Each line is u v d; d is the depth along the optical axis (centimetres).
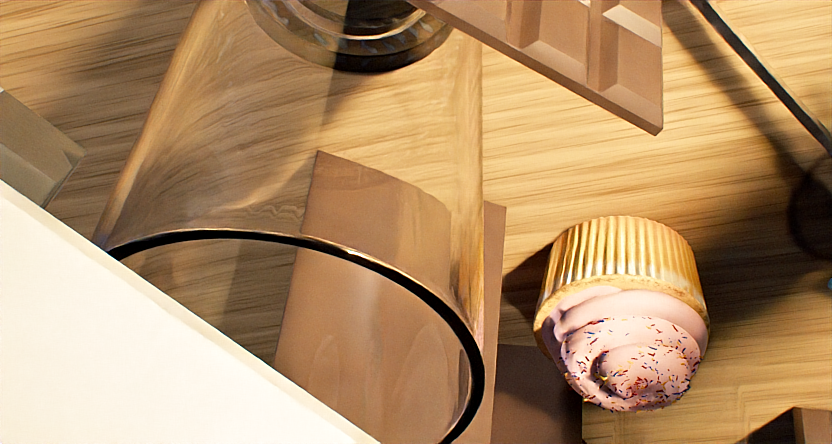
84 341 6.4
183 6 39.8
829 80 39.7
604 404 44.8
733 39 37.6
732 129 41.6
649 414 54.5
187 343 7.2
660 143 42.4
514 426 49.1
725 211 44.6
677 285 43.3
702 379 52.2
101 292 7.0
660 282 42.9
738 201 44.1
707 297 48.2
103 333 6.6
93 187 46.7
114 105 43.4
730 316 49.0
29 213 7.3
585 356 43.3
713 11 36.9
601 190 44.4
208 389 6.9
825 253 45.8
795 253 45.9
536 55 24.0
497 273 43.4
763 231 45.2
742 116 41.2
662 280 43.0
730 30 37.4
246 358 7.8
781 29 38.4
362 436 8.0
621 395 43.8
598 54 25.2
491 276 43.2
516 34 24.1
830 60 39.1
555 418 49.3
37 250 6.9
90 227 48.5
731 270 46.9
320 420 7.6
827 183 43.1
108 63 42.0
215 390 6.9
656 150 42.7
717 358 51.1
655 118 24.8
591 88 24.4
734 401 53.2
